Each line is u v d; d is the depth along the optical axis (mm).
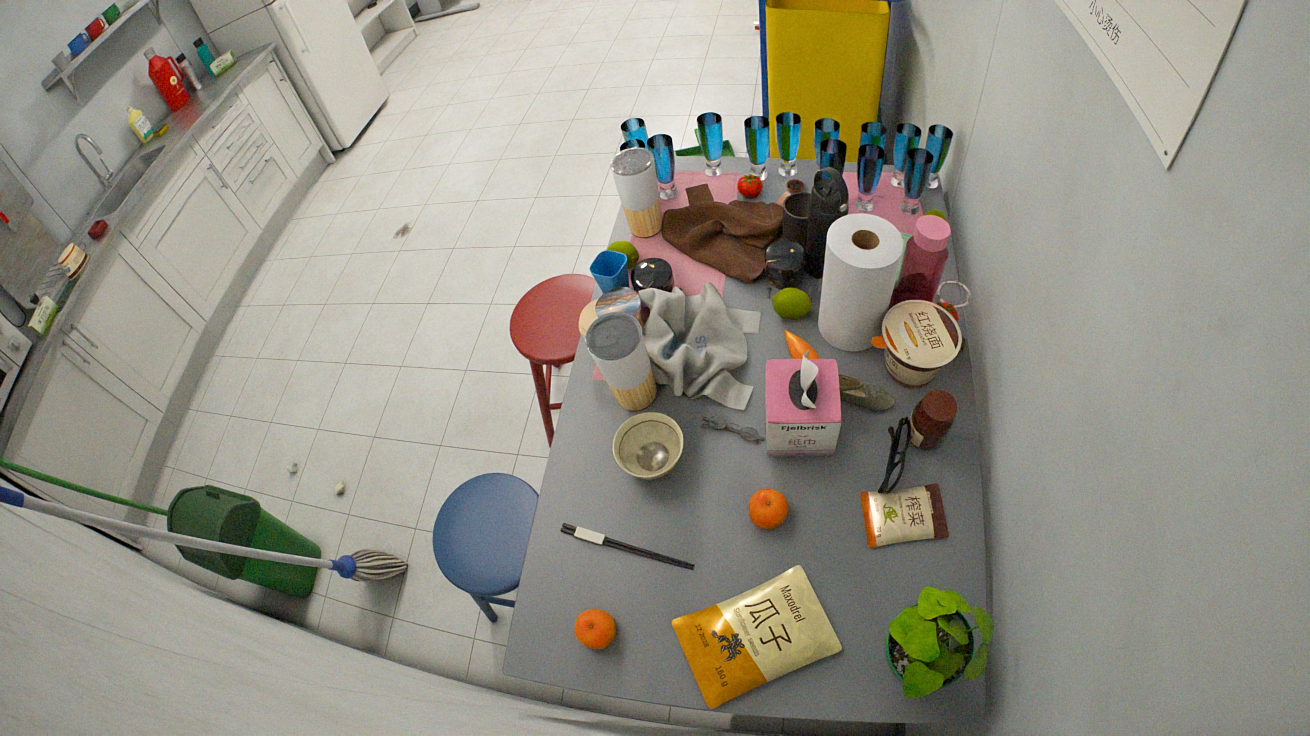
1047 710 595
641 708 1441
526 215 2409
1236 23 284
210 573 1669
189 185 1875
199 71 2114
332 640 1457
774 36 1581
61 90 1270
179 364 1965
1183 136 394
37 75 1099
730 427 1020
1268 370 307
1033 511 752
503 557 1221
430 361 2062
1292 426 278
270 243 2543
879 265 886
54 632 162
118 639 237
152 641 292
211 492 1335
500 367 2020
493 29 3517
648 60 3010
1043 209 754
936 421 889
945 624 669
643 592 893
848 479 962
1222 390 365
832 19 1500
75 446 1393
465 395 1974
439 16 3849
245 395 2073
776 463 986
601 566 918
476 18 3688
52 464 1270
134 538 1721
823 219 1028
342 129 2773
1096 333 600
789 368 929
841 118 1815
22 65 991
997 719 744
